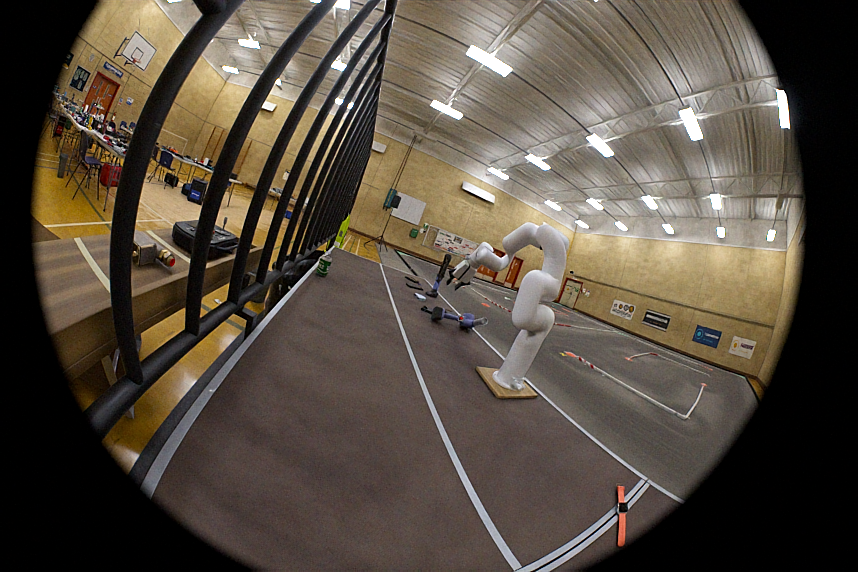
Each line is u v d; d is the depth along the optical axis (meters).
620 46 3.433
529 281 0.693
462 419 0.458
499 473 0.272
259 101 0.248
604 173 9.575
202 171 8.837
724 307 3.709
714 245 5.347
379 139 13.372
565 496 0.171
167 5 2.758
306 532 0.074
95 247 0.123
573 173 11.404
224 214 4.142
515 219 15.494
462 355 0.873
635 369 3.066
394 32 6.547
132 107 4.223
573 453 0.315
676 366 3.297
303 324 0.658
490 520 0.145
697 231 6.692
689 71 2.290
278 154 0.392
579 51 4.468
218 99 10.779
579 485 0.192
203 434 0.142
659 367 3.236
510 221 15.405
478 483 0.243
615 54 3.775
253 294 0.468
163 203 2.513
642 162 6.997
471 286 9.298
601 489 0.152
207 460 0.104
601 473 0.207
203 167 4.223
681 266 7.316
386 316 1.032
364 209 13.303
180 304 0.232
